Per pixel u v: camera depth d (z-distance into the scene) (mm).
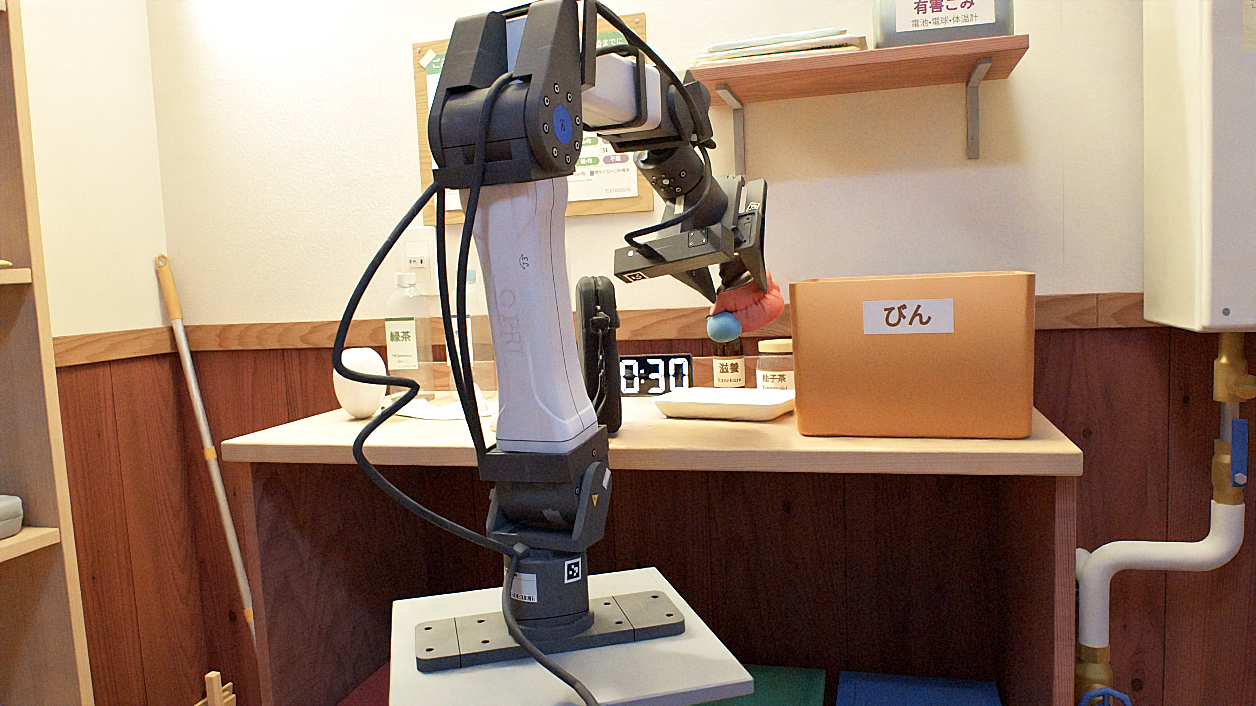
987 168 1252
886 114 1283
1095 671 1164
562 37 593
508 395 636
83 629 1086
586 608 652
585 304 988
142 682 1571
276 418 1623
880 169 1293
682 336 1383
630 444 963
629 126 755
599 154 1401
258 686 1700
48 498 1060
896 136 1282
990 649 1312
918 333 905
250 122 1583
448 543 1549
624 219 1408
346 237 1552
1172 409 1210
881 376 923
